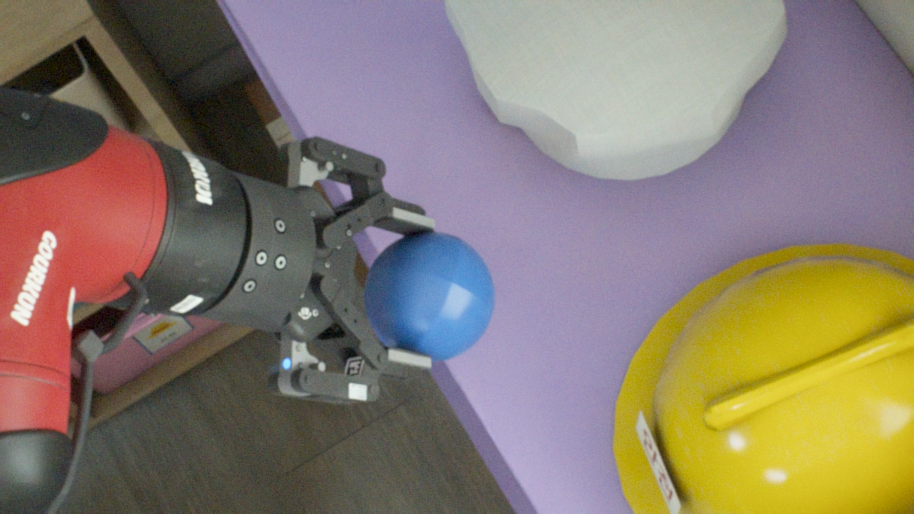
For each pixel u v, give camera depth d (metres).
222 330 2.279
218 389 2.336
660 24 1.011
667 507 1.043
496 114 1.058
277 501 2.273
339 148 0.960
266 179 2.429
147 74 1.870
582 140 1.023
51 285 0.762
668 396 1.011
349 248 0.958
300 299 0.925
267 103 2.084
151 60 2.195
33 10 1.563
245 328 2.275
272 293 0.888
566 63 1.017
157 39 2.315
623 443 1.064
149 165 0.823
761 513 0.975
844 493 0.956
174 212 0.828
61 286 0.770
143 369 2.265
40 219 0.763
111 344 0.804
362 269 2.278
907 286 0.992
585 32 1.016
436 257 0.988
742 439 0.966
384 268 0.995
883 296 0.982
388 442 2.278
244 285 0.873
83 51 1.717
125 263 0.814
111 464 2.321
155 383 2.268
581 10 1.020
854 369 0.957
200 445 2.313
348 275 0.954
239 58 2.443
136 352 2.209
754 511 0.977
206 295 0.860
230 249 0.855
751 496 0.971
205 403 2.332
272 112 2.079
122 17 2.089
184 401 2.337
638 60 1.009
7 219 0.751
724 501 0.984
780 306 0.984
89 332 0.800
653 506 1.047
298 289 0.897
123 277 0.819
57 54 1.847
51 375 0.752
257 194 0.883
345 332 0.946
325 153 0.952
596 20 1.017
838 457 0.953
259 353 2.344
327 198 2.059
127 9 2.225
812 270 1.000
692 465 0.991
